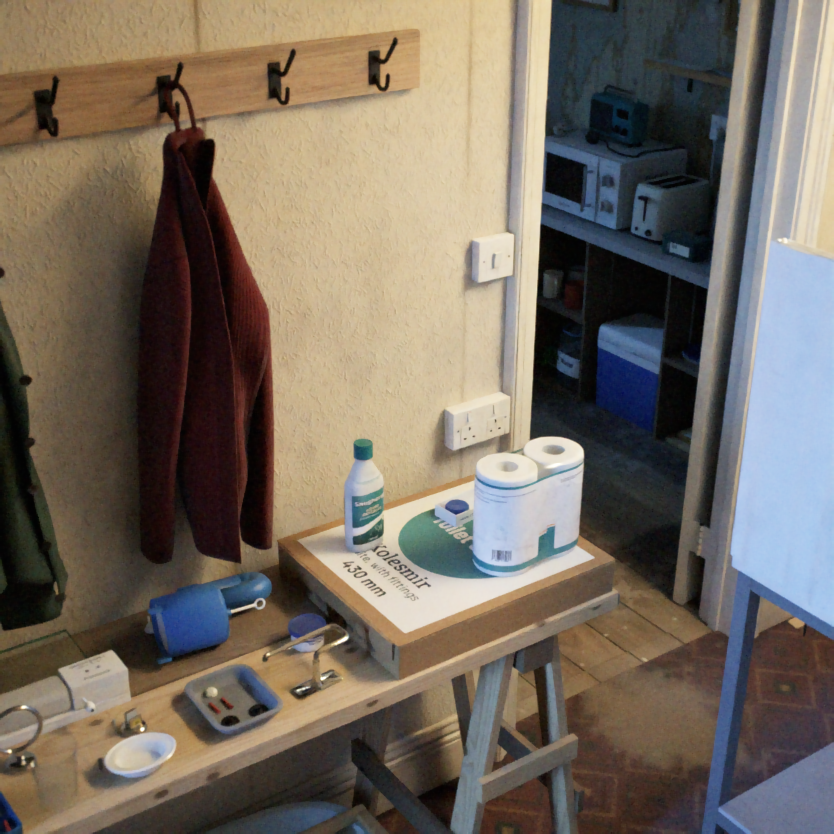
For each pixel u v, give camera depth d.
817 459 2.210
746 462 2.358
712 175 4.668
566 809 2.677
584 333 4.899
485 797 2.469
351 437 2.547
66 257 2.063
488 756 2.452
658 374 4.676
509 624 2.304
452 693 3.023
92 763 2.005
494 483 2.267
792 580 2.329
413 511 2.562
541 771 2.541
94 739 2.055
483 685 2.432
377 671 2.216
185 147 2.014
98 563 2.320
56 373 2.130
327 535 2.479
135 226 2.110
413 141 2.361
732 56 4.513
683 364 4.512
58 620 2.318
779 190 3.083
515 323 2.645
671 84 4.784
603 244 4.627
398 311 2.493
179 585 2.443
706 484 3.625
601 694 3.414
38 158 1.975
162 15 2.001
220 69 2.071
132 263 2.133
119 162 2.053
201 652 2.263
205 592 2.240
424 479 2.705
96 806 1.920
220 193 2.176
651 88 4.873
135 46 1.995
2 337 1.909
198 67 2.048
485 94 2.413
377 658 2.239
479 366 2.671
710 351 3.408
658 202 4.484
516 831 2.965
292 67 2.142
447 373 2.627
